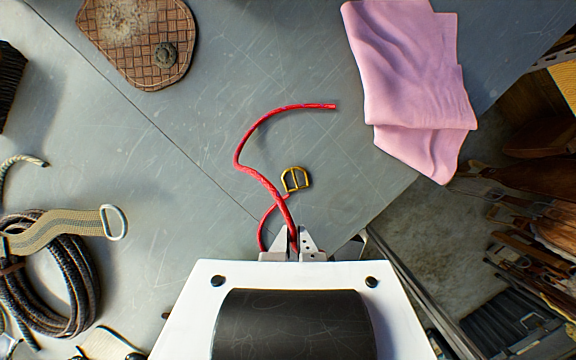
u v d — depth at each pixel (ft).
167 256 0.890
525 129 2.489
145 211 0.839
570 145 1.860
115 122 0.749
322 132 0.726
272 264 0.309
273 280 0.282
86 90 0.721
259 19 0.640
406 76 0.627
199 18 0.645
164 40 0.654
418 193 3.898
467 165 3.548
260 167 0.767
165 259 0.895
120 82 0.709
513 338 3.576
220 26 0.650
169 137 0.754
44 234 0.762
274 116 0.720
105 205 0.701
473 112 0.676
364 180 0.760
